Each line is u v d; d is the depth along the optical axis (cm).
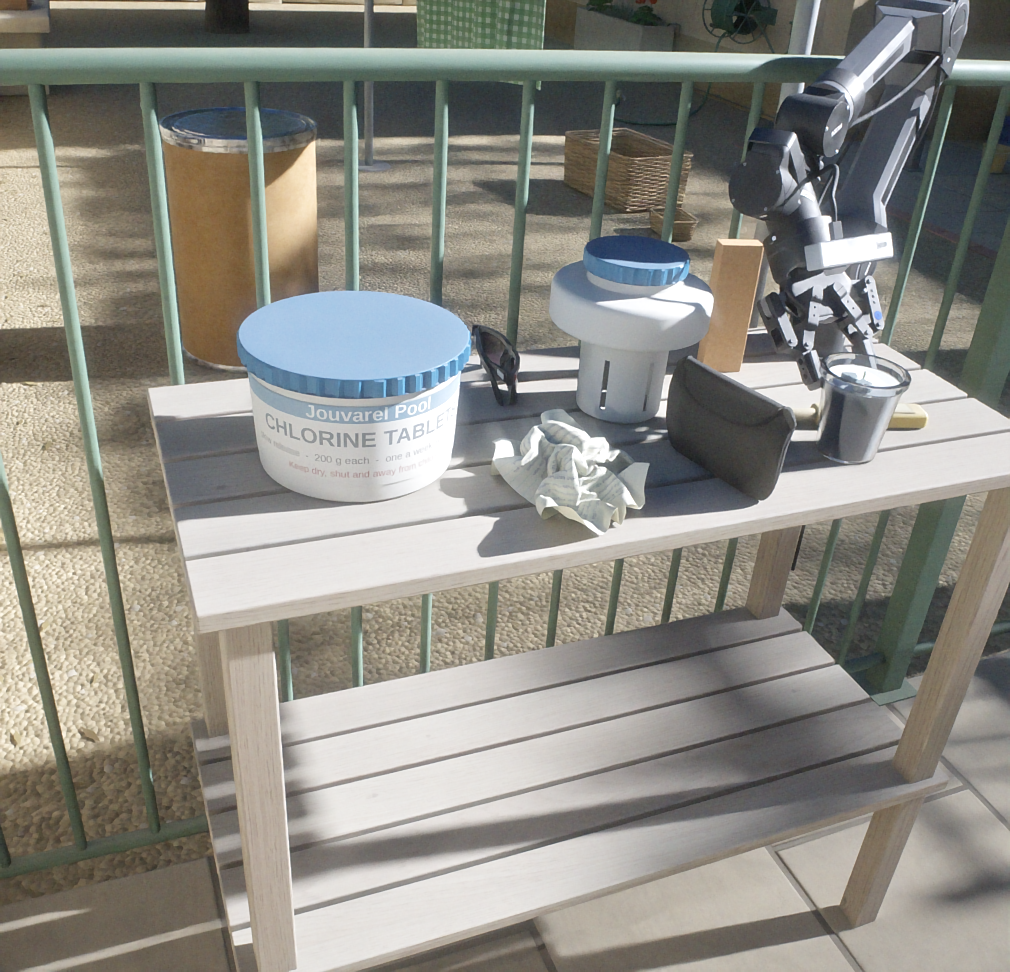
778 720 141.7
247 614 79.2
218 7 853.0
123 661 128.7
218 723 131.2
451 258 394.3
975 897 154.2
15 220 402.5
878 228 120.4
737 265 116.1
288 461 91.4
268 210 274.2
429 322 96.4
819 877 155.9
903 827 138.0
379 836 120.3
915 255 439.7
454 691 142.6
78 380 108.9
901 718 188.2
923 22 111.7
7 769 163.8
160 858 151.4
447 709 140.1
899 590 184.2
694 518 94.1
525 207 118.1
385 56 103.4
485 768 130.7
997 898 154.3
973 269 428.6
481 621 204.9
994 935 148.5
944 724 128.3
